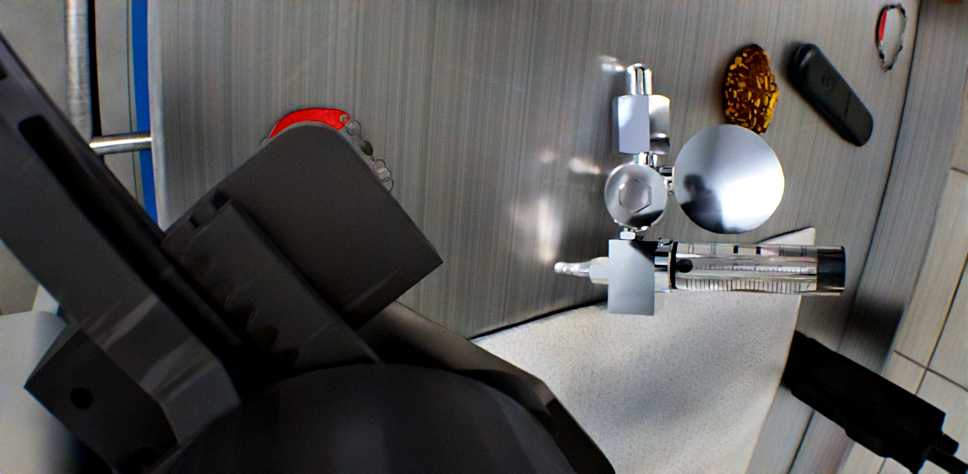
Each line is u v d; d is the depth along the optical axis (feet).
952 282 1.629
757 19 1.114
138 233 0.221
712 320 1.368
